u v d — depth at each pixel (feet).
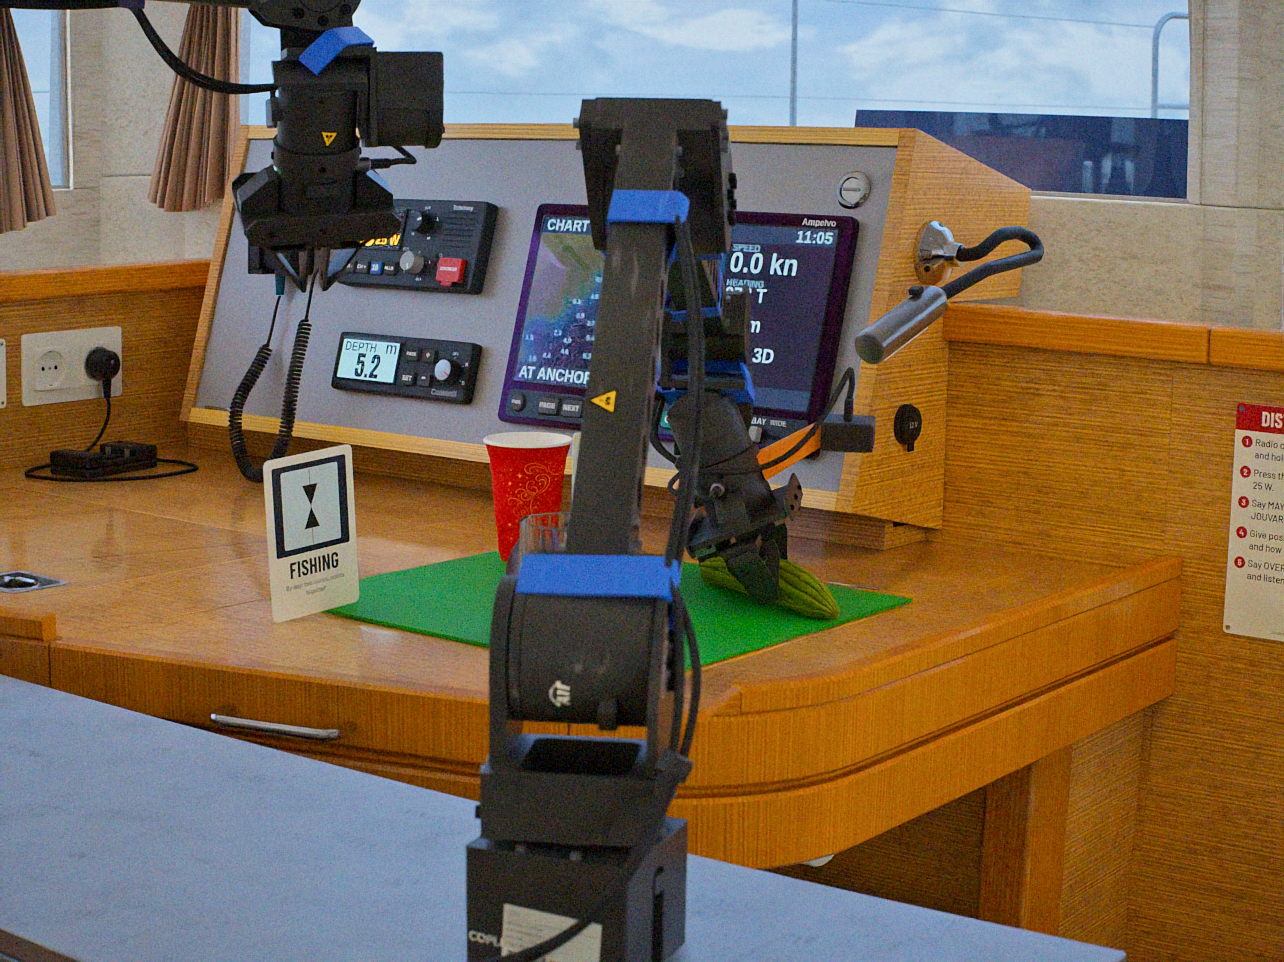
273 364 7.952
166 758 4.526
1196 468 6.258
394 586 5.951
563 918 3.312
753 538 5.640
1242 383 6.133
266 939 3.500
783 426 6.529
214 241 8.775
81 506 7.192
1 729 4.694
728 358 5.670
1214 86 6.760
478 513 7.205
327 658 5.155
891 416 6.491
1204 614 6.296
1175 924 6.463
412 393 7.440
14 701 4.937
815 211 6.624
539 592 3.422
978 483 6.726
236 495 7.475
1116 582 5.952
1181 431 6.274
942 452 6.763
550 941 3.195
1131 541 6.420
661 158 4.047
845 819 4.922
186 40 8.481
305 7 4.815
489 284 7.371
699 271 4.851
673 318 5.286
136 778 4.373
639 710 3.390
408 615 5.593
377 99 4.889
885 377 6.438
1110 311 7.060
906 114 9.034
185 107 8.541
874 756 4.998
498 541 6.339
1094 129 8.496
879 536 6.681
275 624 5.502
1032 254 6.570
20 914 3.551
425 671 5.054
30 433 8.010
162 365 8.502
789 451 5.582
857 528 6.727
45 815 4.099
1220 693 6.290
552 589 3.423
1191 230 6.888
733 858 4.771
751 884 3.839
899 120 9.053
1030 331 6.489
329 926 3.574
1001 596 6.014
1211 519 6.247
